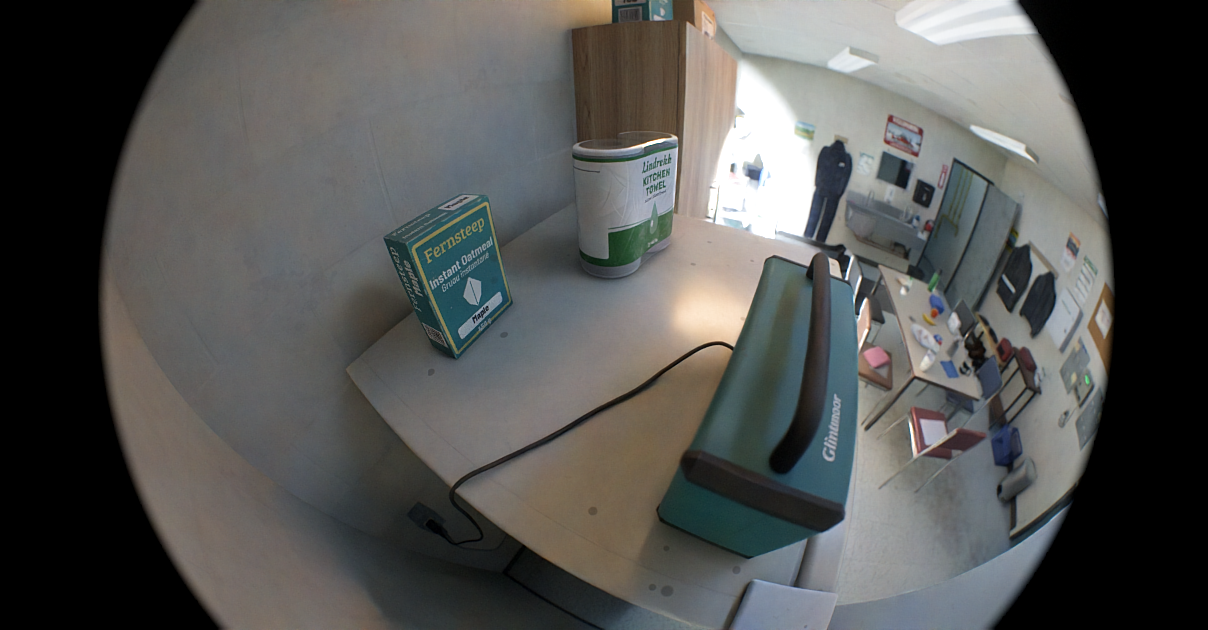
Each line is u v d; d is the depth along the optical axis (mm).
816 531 117
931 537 874
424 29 333
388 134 379
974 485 955
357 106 308
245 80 122
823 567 176
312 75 217
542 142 717
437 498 697
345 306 402
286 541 172
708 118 850
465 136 518
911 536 975
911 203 2791
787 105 3135
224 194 164
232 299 209
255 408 249
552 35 586
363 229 399
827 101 2800
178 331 114
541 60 597
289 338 311
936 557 719
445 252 348
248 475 195
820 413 129
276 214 254
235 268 207
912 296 1892
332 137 295
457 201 378
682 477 162
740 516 151
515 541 1239
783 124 3319
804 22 1168
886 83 1933
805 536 128
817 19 1028
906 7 378
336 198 339
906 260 3219
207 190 134
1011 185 1304
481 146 562
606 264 530
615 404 355
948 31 280
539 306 499
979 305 2168
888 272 2183
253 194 209
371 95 320
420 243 309
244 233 211
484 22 422
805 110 3041
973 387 1066
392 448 540
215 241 167
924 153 2314
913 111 2117
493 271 440
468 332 420
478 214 381
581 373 392
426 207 500
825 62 2197
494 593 747
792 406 171
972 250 2275
